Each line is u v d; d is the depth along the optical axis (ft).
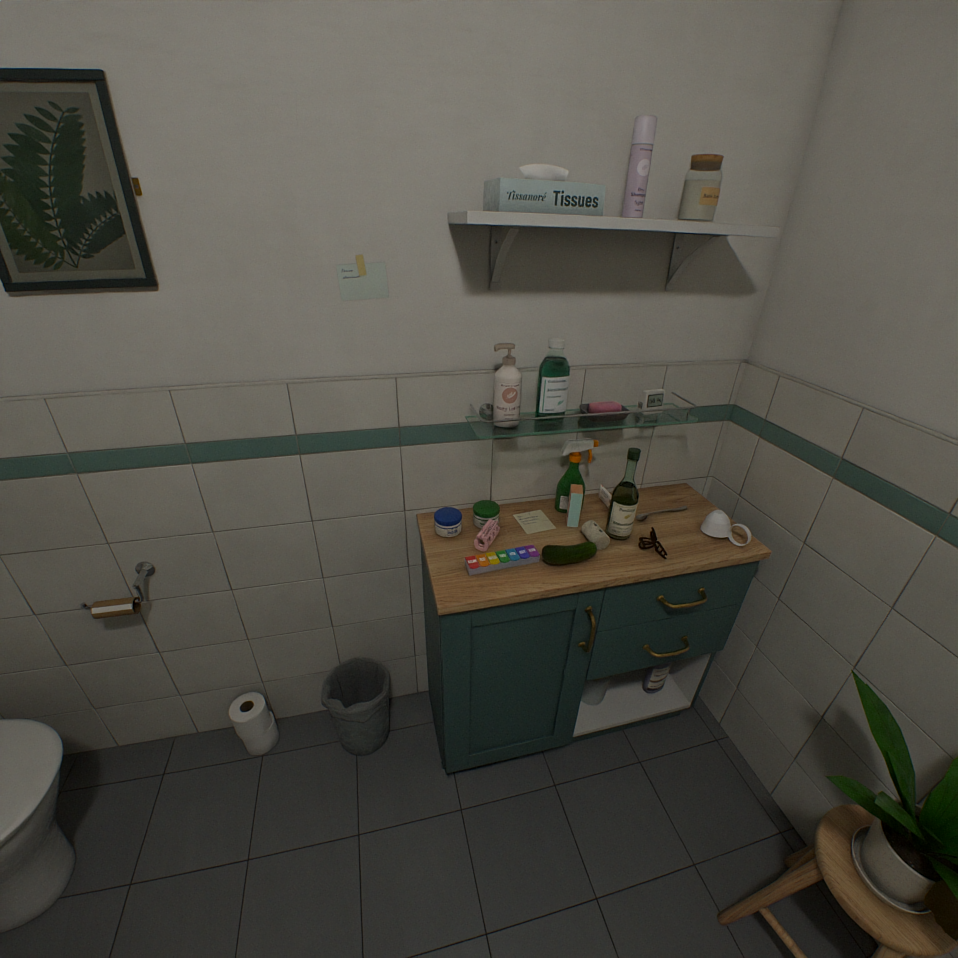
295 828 4.265
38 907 3.504
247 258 3.072
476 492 4.405
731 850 4.179
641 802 4.555
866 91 3.101
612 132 3.239
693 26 3.028
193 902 3.721
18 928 3.459
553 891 3.897
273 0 2.484
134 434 3.396
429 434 3.997
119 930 3.517
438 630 3.669
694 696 5.087
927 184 2.830
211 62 2.548
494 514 4.092
